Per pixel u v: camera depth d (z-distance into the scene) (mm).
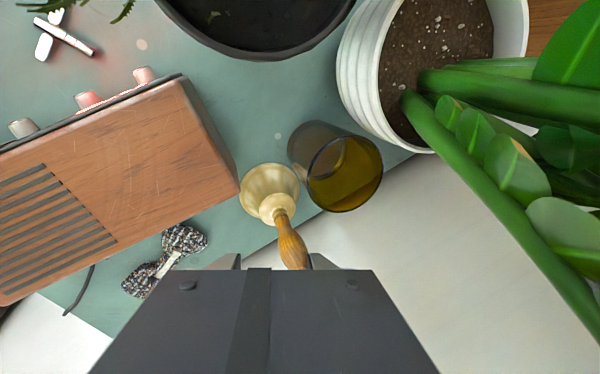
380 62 222
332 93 327
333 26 166
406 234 312
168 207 238
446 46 226
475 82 175
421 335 225
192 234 326
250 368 73
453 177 348
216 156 232
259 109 311
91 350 415
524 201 112
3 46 231
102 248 236
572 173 148
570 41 125
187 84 236
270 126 322
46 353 466
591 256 78
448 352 207
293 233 250
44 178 202
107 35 247
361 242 334
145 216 236
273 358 77
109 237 235
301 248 232
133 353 77
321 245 362
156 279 346
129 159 214
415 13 214
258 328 88
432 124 183
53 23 227
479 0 225
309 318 94
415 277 267
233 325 90
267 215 304
